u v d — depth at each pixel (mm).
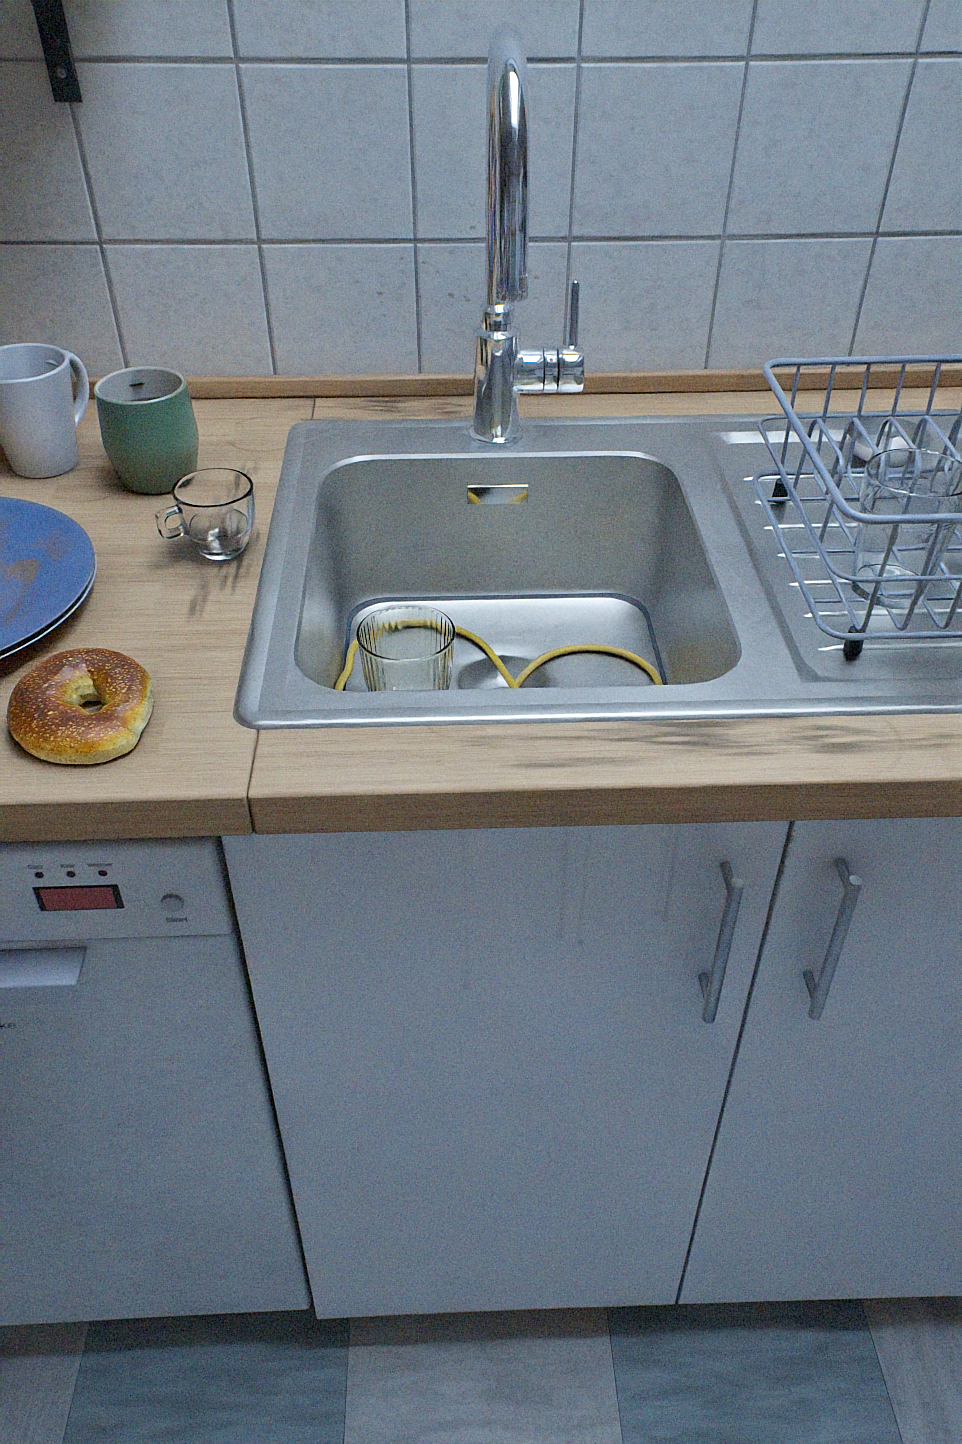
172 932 854
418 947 872
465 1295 1247
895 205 1112
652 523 1132
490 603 1182
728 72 1034
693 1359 1335
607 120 1054
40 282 1125
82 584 875
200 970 890
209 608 899
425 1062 969
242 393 1190
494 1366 1328
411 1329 1358
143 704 778
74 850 796
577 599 1187
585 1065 981
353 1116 1016
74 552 916
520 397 1202
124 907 834
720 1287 1259
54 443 1040
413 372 1197
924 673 844
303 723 786
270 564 941
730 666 885
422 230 1107
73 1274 1193
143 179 1070
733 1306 1380
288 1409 1294
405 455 1097
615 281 1146
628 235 1118
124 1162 1061
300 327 1162
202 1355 1337
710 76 1035
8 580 906
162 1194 1101
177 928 852
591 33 1010
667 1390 1310
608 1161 1083
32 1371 1325
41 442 1032
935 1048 985
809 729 788
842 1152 1088
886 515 768
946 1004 945
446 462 1102
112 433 995
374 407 1181
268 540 972
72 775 750
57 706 763
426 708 799
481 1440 1271
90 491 1042
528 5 995
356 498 1115
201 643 863
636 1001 927
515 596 1186
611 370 1204
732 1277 1245
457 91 1034
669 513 1100
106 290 1132
